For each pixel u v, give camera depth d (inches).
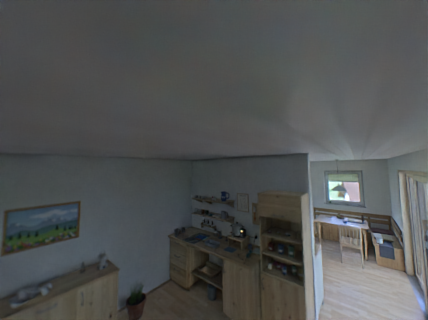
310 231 94.51
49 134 37.77
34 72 14.03
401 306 106.09
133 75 14.65
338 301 110.76
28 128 32.22
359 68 14.10
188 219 151.25
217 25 6.19
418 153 91.62
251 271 90.02
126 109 22.86
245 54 6.76
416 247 131.66
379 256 149.63
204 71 7.61
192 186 155.62
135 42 8.01
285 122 30.64
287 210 86.94
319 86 9.42
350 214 204.27
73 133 37.15
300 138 47.86
